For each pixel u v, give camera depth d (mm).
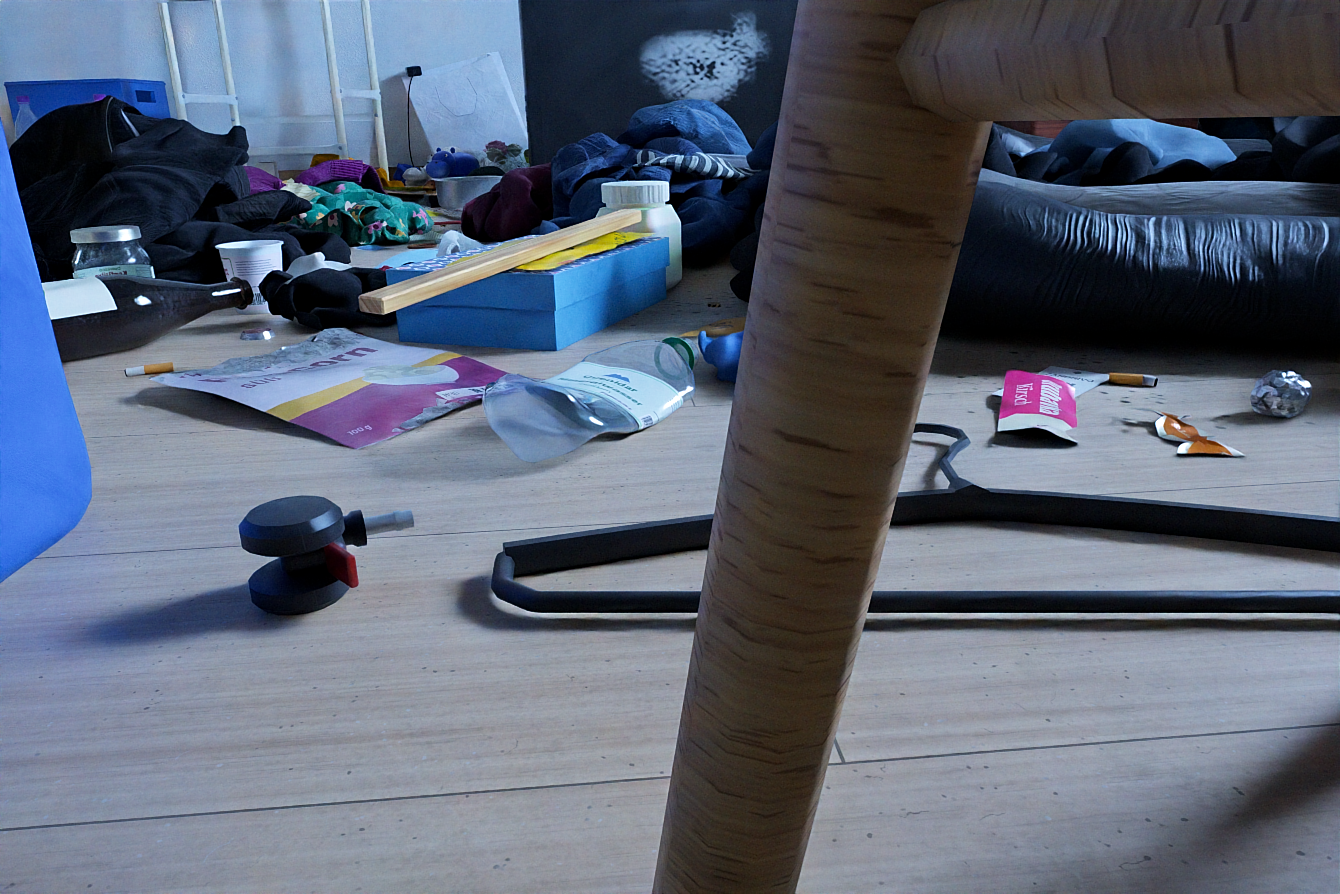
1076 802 271
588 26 2189
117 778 293
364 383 680
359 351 801
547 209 1561
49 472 456
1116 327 750
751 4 2337
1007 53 110
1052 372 705
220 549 453
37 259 1155
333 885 249
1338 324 690
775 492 152
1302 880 241
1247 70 87
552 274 803
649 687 332
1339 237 699
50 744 311
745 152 1918
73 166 1446
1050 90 107
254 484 535
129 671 352
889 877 246
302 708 326
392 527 426
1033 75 108
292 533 377
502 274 818
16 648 370
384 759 298
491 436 605
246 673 348
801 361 144
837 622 161
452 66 3215
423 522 477
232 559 442
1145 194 855
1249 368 708
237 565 435
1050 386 632
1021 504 452
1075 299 722
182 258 1179
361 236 1594
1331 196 835
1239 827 260
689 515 475
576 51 2193
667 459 555
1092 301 719
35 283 456
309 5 3146
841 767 288
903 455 157
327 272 949
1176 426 575
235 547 454
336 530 391
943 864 250
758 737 168
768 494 153
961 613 375
